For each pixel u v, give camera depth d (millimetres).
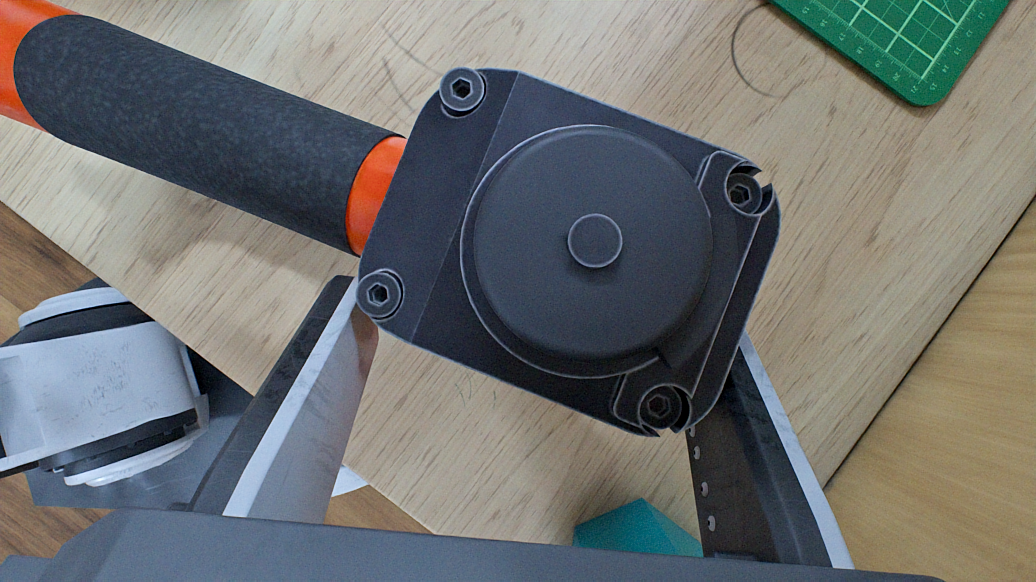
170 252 289
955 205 307
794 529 74
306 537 57
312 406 89
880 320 304
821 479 300
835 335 302
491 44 298
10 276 1154
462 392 294
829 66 306
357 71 295
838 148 305
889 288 304
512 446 294
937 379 286
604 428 296
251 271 291
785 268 302
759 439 87
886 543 247
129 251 288
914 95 302
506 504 293
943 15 304
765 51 304
